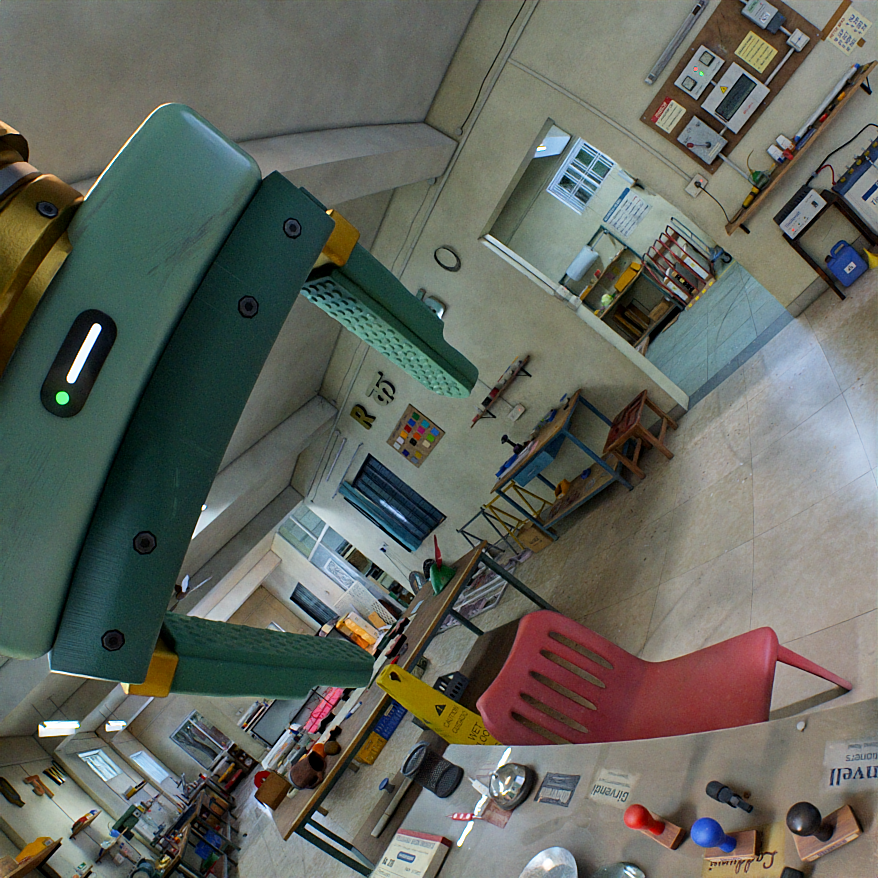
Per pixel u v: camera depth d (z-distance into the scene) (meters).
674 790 0.395
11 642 0.056
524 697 2.459
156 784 6.267
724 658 0.929
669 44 1.968
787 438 1.887
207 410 0.082
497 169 3.042
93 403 0.066
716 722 0.808
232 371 0.085
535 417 4.169
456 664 3.889
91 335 0.064
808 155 1.920
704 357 3.700
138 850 3.489
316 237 0.095
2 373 0.052
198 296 0.078
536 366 3.860
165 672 0.088
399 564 7.106
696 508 2.305
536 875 0.428
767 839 0.259
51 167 1.172
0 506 0.055
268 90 1.758
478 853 0.563
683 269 5.504
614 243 6.080
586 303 6.798
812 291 2.327
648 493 3.018
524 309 3.612
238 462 4.705
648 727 0.986
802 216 1.930
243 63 1.526
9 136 0.060
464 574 2.546
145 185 0.067
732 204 2.351
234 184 0.079
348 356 5.004
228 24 1.314
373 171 2.451
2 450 0.055
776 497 1.712
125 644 0.072
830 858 0.200
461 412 4.613
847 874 0.180
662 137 2.351
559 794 0.547
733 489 2.080
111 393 0.068
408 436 5.221
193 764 8.810
